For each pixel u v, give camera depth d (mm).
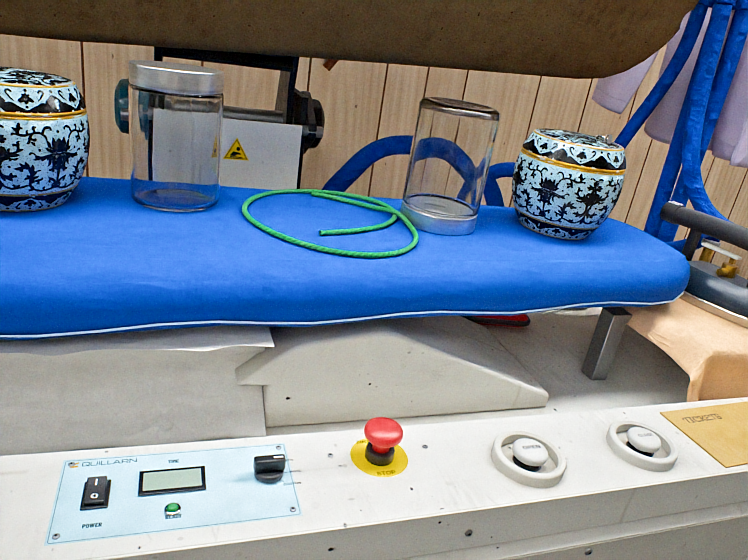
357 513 523
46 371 649
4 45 1091
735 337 858
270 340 650
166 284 580
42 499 485
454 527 550
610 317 904
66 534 457
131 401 667
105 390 664
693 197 1061
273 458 543
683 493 644
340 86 1311
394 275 676
